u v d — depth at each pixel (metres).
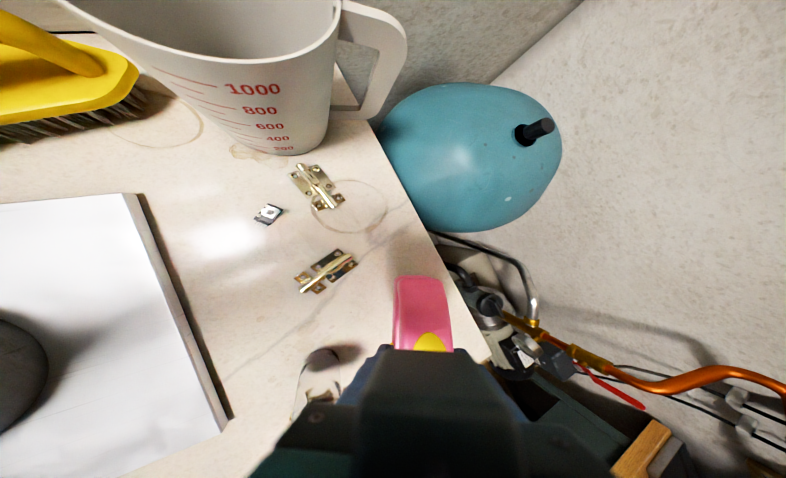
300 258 0.218
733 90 0.258
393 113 0.336
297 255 0.217
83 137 0.168
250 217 0.204
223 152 0.198
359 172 0.240
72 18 0.158
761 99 0.247
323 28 0.130
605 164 0.401
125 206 0.165
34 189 0.159
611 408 0.738
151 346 0.168
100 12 0.096
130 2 0.109
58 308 0.152
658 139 0.329
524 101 0.305
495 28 0.320
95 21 0.072
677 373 0.488
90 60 0.141
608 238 0.463
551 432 0.056
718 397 0.443
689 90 0.284
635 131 0.346
